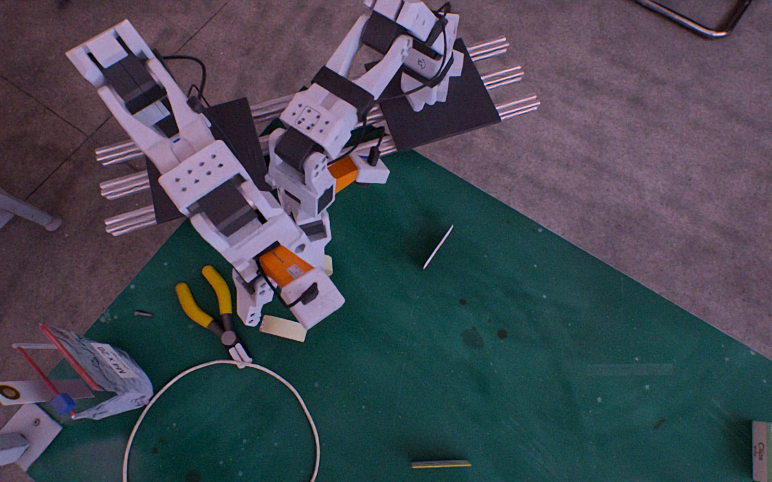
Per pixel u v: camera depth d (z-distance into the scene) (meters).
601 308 0.516
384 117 0.577
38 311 1.281
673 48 1.575
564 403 0.482
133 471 0.463
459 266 0.534
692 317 0.512
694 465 0.462
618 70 1.546
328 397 0.486
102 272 1.318
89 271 1.320
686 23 1.579
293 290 0.299
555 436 0.472
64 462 0.467
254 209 0.296
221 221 0.280
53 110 1.506
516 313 0.515
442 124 0.568
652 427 0.474
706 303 1.276
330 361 0.498
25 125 1.488
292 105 0.345
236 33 1.610
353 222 0.553
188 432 0.475
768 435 0.451
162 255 0.541
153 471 0.463
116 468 0.464
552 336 0.506
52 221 1.358
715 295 1.284
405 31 0.367
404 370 0.495
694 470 0.460
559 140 1.456
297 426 0.477
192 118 0.303
